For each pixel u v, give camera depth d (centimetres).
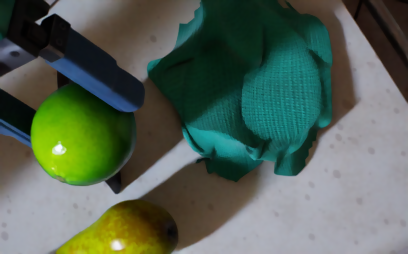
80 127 48.0
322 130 75.3
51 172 49.6
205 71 76.9
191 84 76.3
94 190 75.9
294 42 76.5
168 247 69.1
